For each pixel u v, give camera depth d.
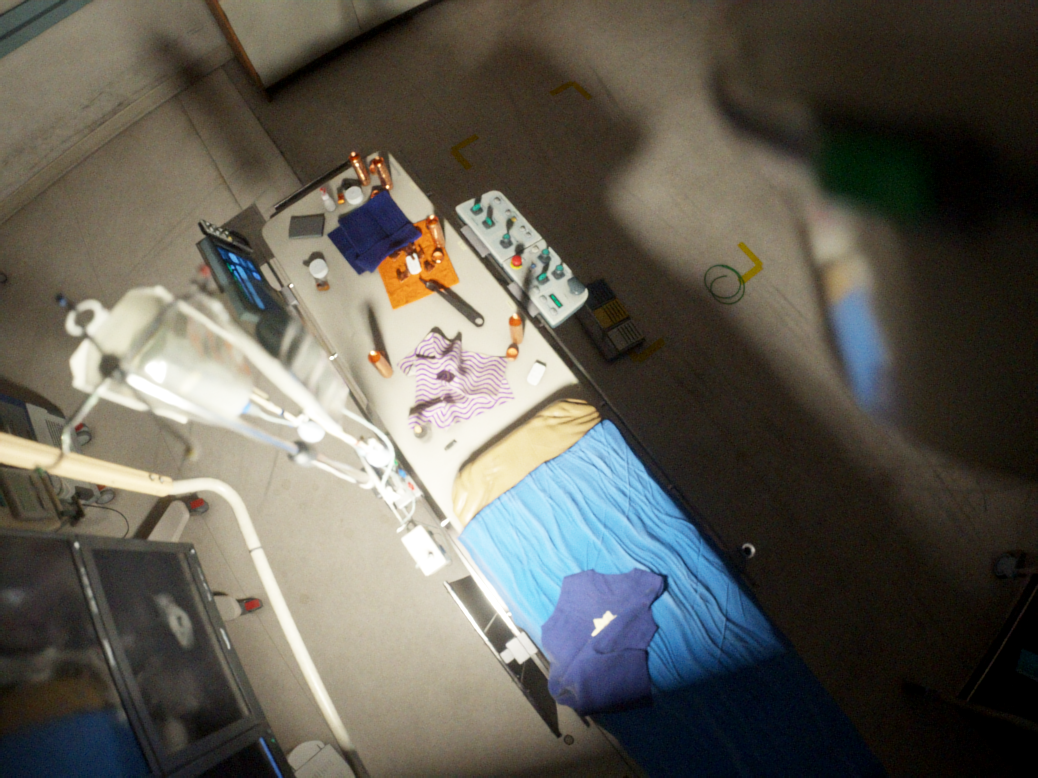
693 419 2.283
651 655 1.219
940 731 1.856
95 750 0.605
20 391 2.368
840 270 0.185
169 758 0.723
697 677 1.201
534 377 1.495
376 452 1.046
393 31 2.990
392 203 1.679
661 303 2.439
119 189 2.713
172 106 2.883
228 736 0.895
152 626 0.879
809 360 2.351
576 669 1.198
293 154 2.728
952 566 2.063
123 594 0.849
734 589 1.258
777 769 1.125
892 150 0.107
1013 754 1.593
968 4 0.092
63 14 2.128
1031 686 1.663
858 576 2.072
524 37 2.947
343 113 2.801
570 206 2.593
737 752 1.142
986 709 1.500
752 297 2.443
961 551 2.080
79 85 2.464
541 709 1.310
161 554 1.025
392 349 1.539
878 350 0.189
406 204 1.680
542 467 1.353
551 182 2.636
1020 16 0.083
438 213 1.668
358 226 1.650
